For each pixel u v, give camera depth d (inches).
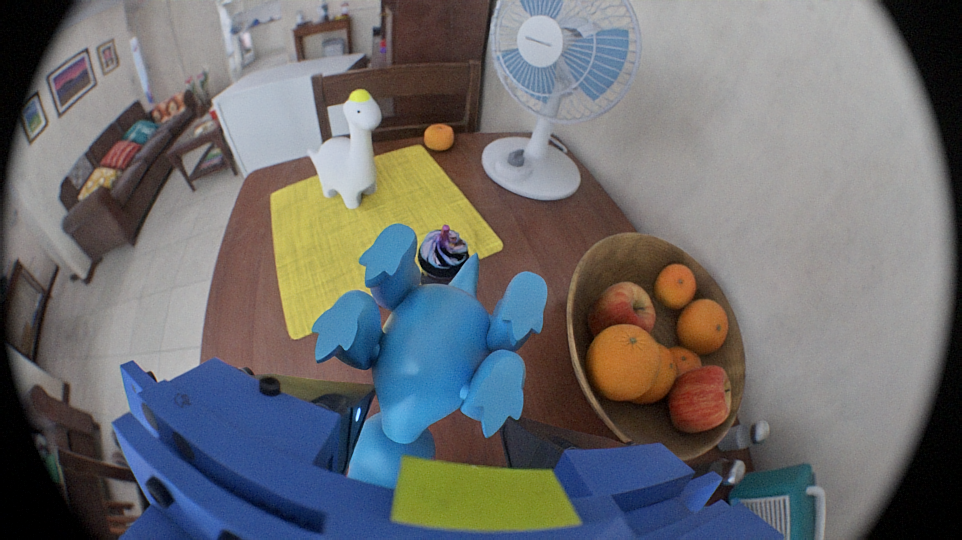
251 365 9.98
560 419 10.79
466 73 22.78
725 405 6.76
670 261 13.39
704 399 7.33
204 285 39.45
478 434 10.14
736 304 12.07
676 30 10.70
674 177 15.43
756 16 5.20
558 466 2.45
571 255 16.59
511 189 19.21
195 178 52.15
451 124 26.49
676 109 13.53
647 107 15.77
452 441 9.84
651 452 2.46
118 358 21.94
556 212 18.77
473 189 19.08
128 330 26.81
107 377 17.57
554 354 12.70
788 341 8.25
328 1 86.98
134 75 32.91
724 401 6.82
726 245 12.48
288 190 17.08
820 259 6.31
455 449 9.64
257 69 135.21
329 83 19.21
